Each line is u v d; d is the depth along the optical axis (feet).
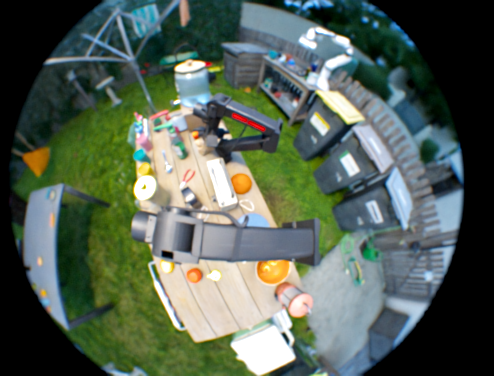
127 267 3.422
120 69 6.170
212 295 1.583
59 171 4.241
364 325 2.546
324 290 3.613
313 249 0.608
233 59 5.857
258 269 1.731
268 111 6.785
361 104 3.372
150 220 0.622
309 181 5.200
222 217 2.052
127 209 4.219
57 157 4.586
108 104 6.693
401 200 1.961
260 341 1.395
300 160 5.619
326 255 4.174
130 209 4.234
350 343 2.184
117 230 3.874
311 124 4.296
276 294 1.537
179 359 2.053
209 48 8.277
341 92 3.949
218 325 1.375
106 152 4.961
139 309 2.762
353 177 3.342
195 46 7.640
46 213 1.458
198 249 0.473
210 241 0.510
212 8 4.546
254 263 1.822
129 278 3.260
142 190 1.459
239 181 2.106
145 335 2.328
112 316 2.287
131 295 2.900
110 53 4.392
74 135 5.434
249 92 7.285
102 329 1.843
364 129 2.829
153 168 2.261
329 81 3.949
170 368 1.713
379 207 2.572
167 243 0.447
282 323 1.935
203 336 1.257
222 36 7.466
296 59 4.719
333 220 4.707
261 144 1.742
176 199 2.091
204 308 1.482
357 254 4.178
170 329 2.638
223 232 0.536
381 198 2.460
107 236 3.702
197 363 2.059
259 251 0.543
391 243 3.297
